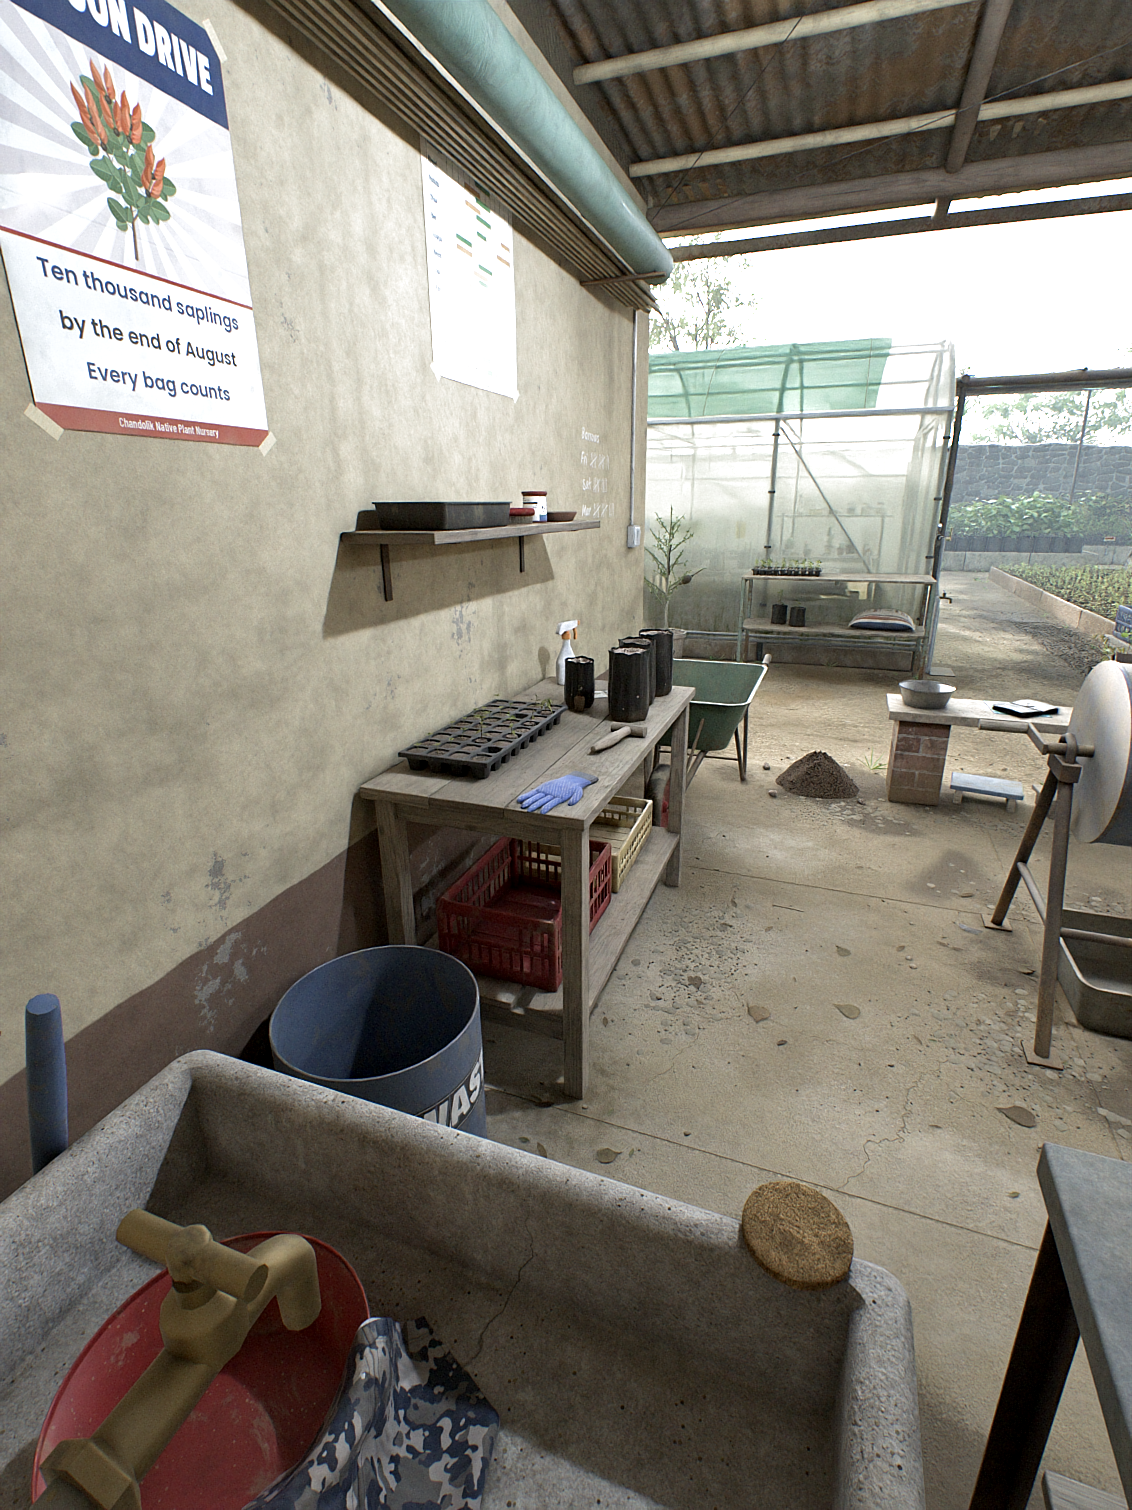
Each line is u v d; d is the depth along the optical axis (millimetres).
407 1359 701
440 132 1566
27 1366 713
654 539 6086
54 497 973
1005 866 2836
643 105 2616
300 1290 329
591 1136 1640
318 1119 820
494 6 1885
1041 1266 692
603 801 1590
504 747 1759
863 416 5683
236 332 1223
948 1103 1723
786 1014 2026
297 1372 703
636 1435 657
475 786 1650
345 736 1616
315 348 1404
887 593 6005
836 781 3520
